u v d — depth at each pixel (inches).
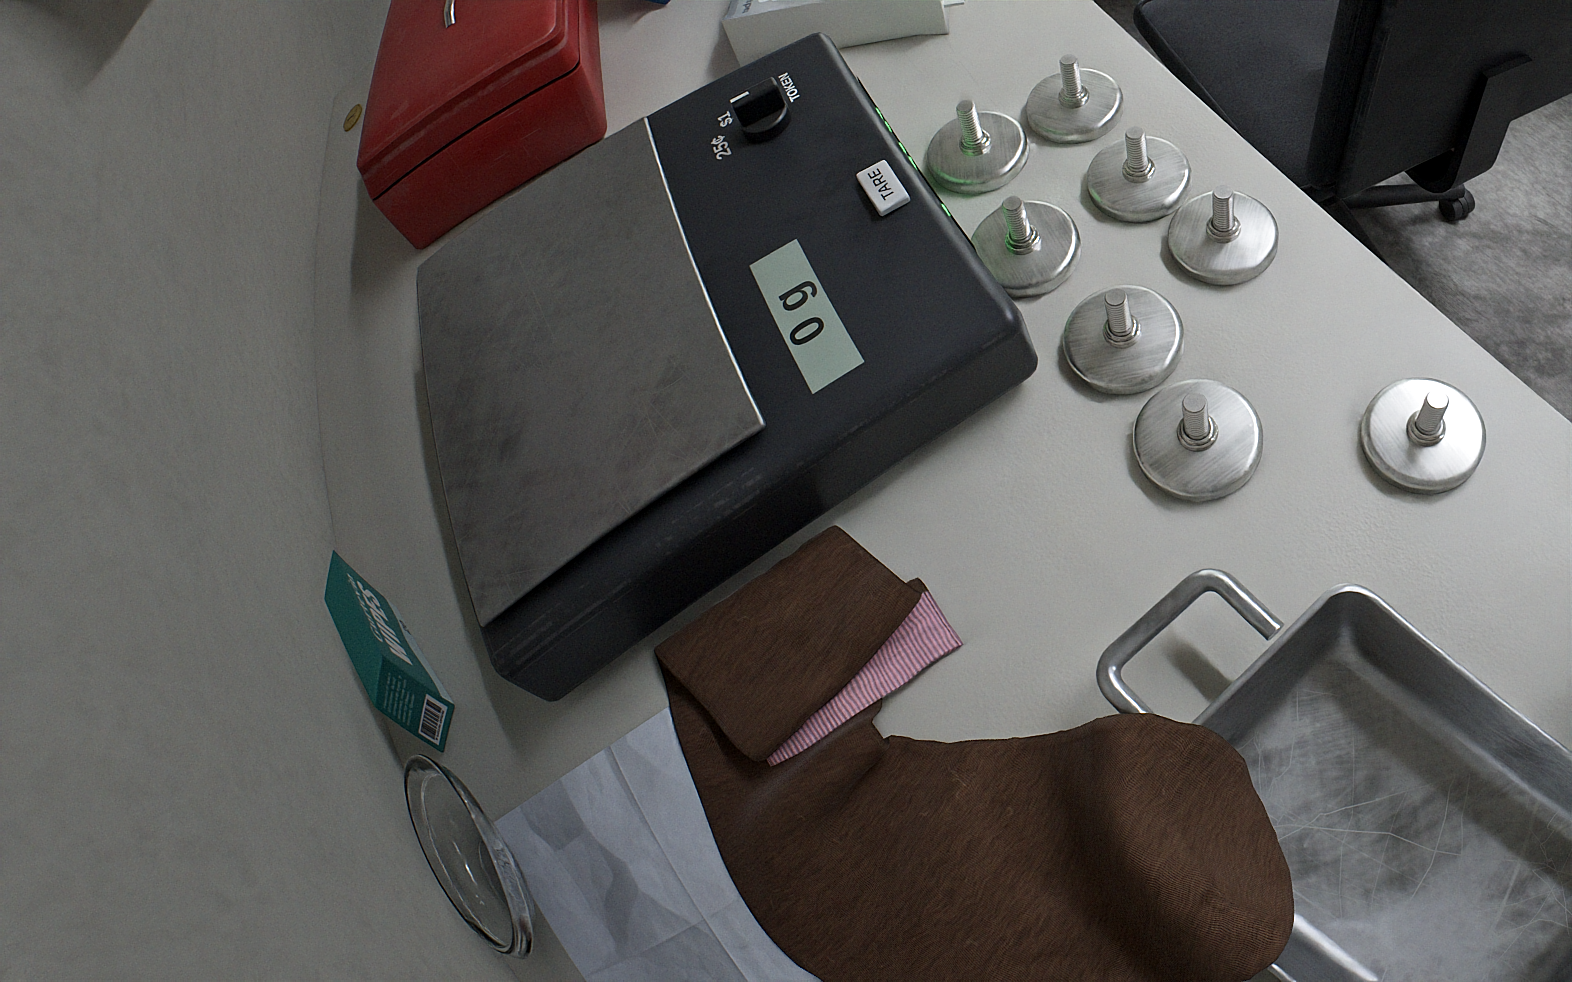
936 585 10.27
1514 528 12.87
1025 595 10.55
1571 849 9.60
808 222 11.46
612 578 7.20
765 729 7.71
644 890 5.54
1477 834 9.58
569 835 5.35
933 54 16.99
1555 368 56.95
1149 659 10.41
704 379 9.09
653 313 9.40
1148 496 11.99
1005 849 8.13
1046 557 10.99
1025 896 7.77
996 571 10.65
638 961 4.50
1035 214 14.49
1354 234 55.66
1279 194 16.43
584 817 5.76
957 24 17.75
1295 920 8.38
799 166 12.07
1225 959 6.93
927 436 11.07
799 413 9.53
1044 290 13.79
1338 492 12.71
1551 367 56.95
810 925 6.43
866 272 11.18
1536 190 67.74
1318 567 11.84
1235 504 12.22
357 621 3.49
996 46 17.53
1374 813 9.55
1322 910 8.55
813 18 15.56
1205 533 11.81
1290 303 14.84
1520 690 11.15
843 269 11.11
